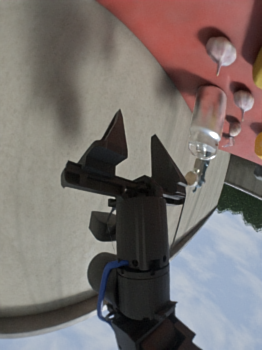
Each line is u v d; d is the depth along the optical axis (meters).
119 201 0.123
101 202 0.280
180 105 0.407
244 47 0.110
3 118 0.100
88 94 0.190
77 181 0.097
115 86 0.221
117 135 0.105
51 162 0.178
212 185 1.467
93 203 0.265
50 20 0.088
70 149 0.198
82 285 0.300
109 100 0.223
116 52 0.193
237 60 0.147
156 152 0.190
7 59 0.071
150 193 0.130
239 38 0.101
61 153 0.188
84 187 0.095
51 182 0.186
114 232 0.160
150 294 0.087
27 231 0.164
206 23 0.113
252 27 0.066
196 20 0.116
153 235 0.105
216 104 0.261
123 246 0.107
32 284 0.176
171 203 0.177
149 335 0.077
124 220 0.113
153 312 0.080
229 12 0.070
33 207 0.168
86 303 0.315
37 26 0.079
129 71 0.230
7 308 0.108
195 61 0.216
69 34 0.122
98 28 0.148
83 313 0.275
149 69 0.265
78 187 0.094
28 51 0.091
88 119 0.206
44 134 0.158
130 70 0.231
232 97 0.259
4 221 0.127
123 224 0.113
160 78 0.300
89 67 0.172
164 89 0.325
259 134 0.310
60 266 0.232
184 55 0.214
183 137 0.484
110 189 0.118
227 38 0.117
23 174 0.146
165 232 0.114
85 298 0.325
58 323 0.199
